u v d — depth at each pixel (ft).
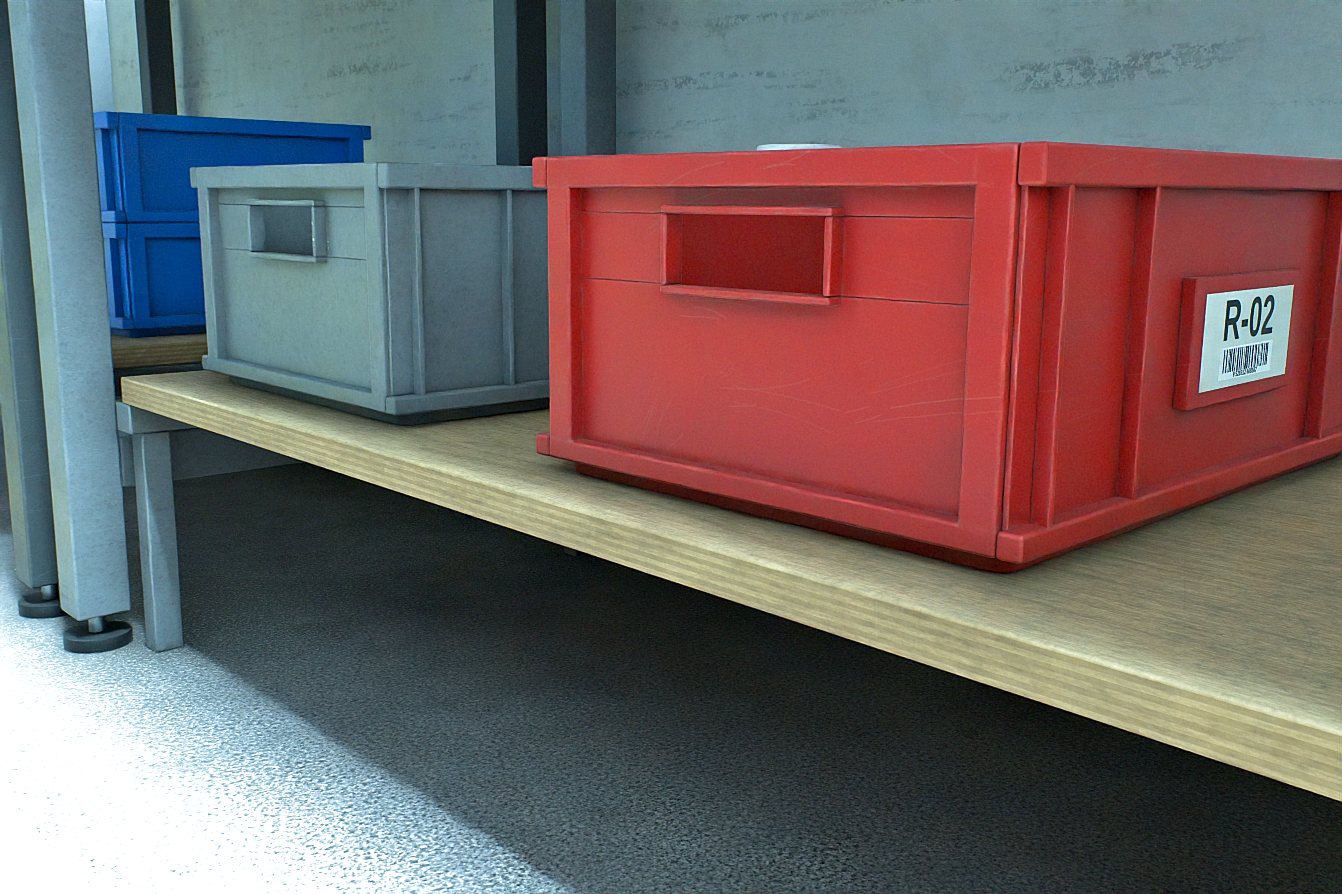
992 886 2.442
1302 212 2.180
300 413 2.943
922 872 2.489
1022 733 3.141
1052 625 1.506
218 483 5.810
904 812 2.731
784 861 2.525
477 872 2.477
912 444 1.761
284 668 3.540
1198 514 2.048
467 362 2.847
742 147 4.336
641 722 3.186
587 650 3.691
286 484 5.798
